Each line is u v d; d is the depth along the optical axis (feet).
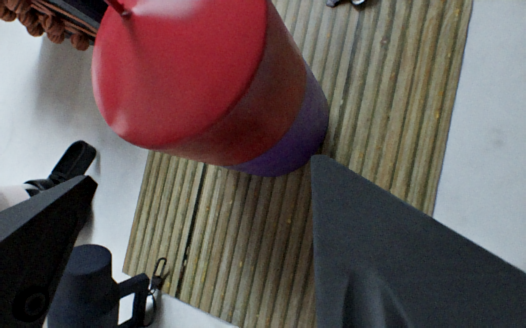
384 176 0.478
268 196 0.555
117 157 0.738
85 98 0.815
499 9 0.445
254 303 0.542
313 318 0.497
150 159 0.682
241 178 0.582
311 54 0.552
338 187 0.203
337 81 0.526
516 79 0.427
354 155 0.500
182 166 0.643
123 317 0.673
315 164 0.239
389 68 0.493
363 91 0.506
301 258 0.517
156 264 0.603
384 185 0.476
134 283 0.562
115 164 0.738
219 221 0.591
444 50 0.462
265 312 0.532
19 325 0.217
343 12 0.536
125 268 0.676
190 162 0.635
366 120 0.499
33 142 0.891
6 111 0.974
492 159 0.429
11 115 0.958
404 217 0.165
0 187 0.612
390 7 0.503
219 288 0.574
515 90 0.426
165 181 0.657
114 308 0.497
